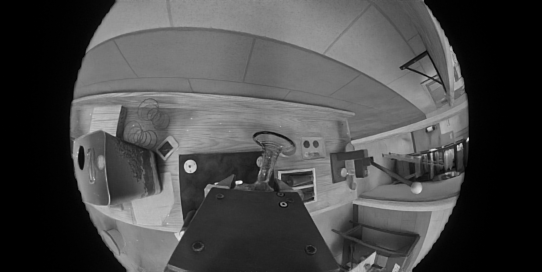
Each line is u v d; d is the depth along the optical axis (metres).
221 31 0.254
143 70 0.311
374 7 0.169
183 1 0.160
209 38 0.267
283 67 0.397
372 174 1.995
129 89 0.378
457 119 1.433
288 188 0.144
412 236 0.646
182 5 0.168
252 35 0.276
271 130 0.616
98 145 0.149
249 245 0.055
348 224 1.572
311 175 0.599
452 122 1.674
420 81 0.387
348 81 0.467
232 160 0.427
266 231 0.067
